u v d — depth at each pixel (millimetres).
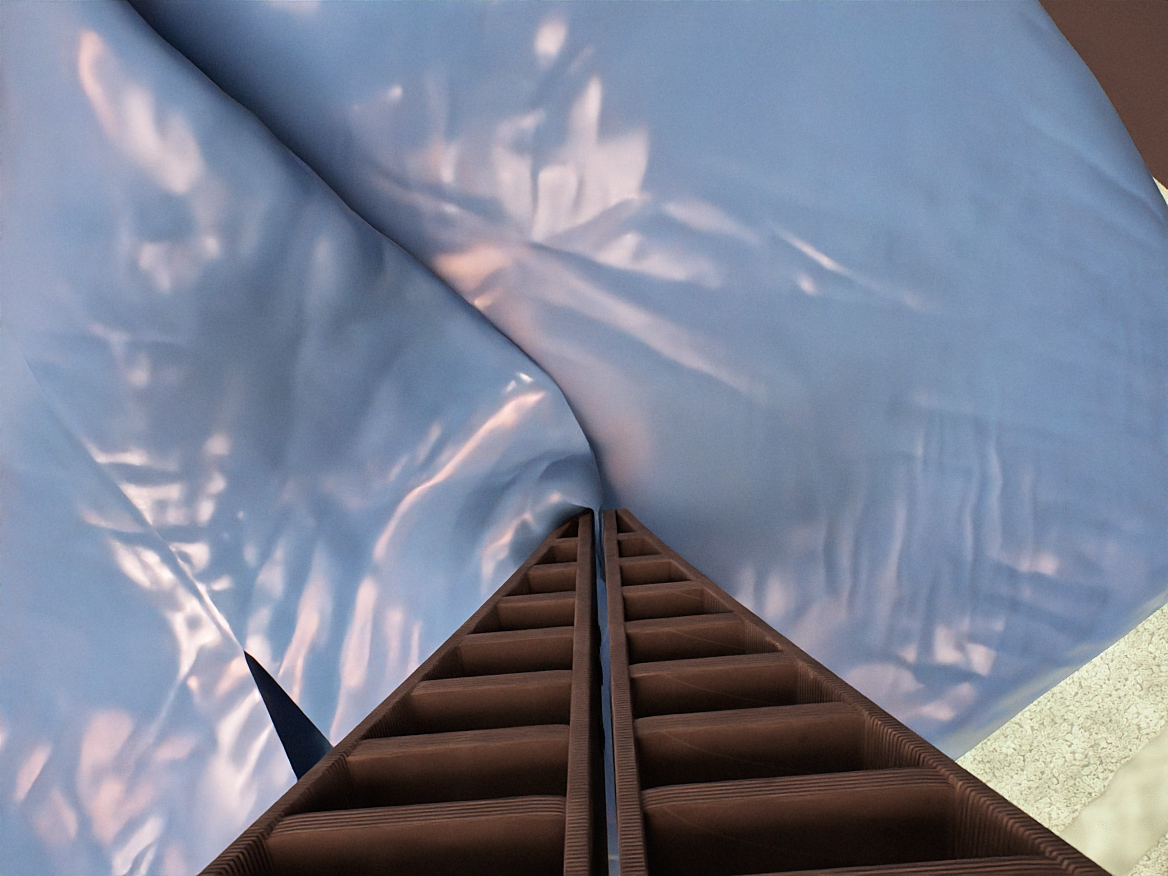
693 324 142
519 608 99
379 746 72
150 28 95
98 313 105
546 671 82
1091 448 151
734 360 143
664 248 140
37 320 107
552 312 141
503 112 129
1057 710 217
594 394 142
